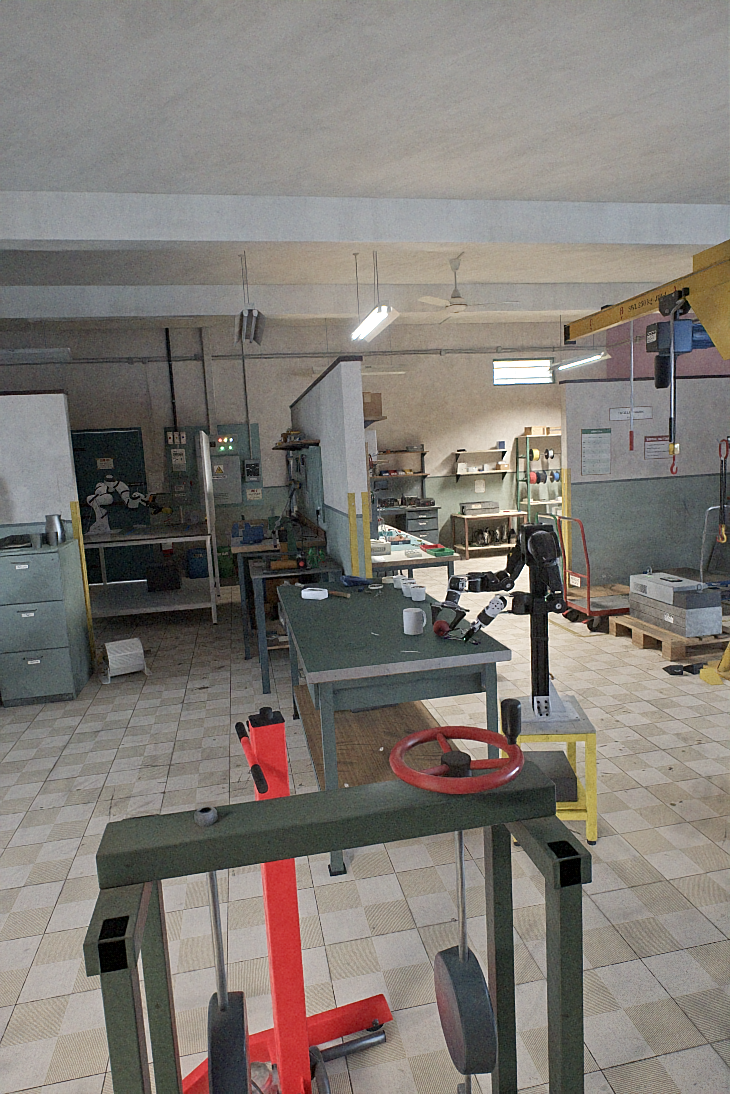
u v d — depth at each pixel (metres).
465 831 2.757
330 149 4.013
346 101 3.481
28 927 2.316
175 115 3.529
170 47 2.953
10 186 4.289
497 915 0.814
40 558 4.435
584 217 5.116
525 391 10.032
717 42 3.136
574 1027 0.651
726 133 4.084
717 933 2.115
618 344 9.879
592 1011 1.850
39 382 8.724
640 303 5.222
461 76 3.306
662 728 3.639
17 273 6.154
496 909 0.813
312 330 9.317
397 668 2.421
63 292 6.643
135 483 9.056
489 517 9.522
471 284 7.430
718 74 3.414
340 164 4.227
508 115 3.719
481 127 3.840
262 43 2.960
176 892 2.463
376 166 4.284
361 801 0.679
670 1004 1.859
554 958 0.649
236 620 6.657
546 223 5.064
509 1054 0.842
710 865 2.453
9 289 6.546
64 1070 1.755
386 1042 1.787
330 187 4.578
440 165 4.321
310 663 2.463
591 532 6.457
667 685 4.271
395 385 9.639
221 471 9.147
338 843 0.654
